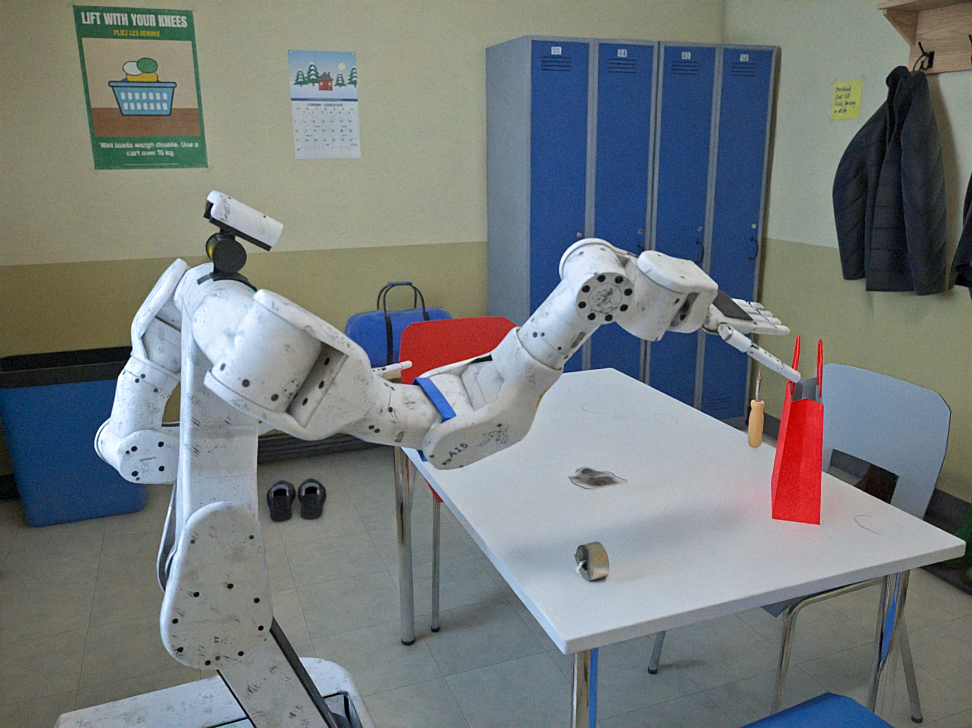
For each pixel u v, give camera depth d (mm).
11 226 3078
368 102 3441
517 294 3500
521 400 1086
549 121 3271
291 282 3507
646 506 1491
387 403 1052
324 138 3411
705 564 1283
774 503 1428
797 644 2292
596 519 1440
